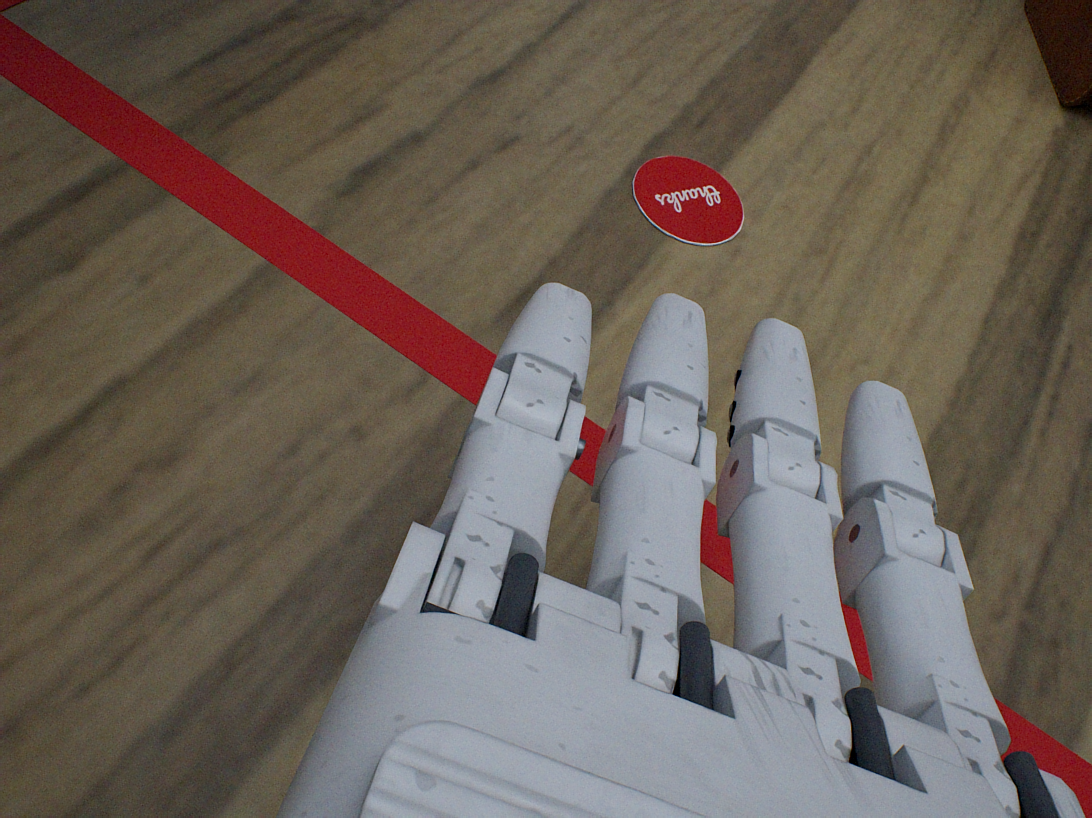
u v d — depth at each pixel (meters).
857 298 0.276
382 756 0.061
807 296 0.271
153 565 0.183
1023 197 0.325
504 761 0.064
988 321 0.286
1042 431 0.268
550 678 0.079
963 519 0.243
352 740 0.069
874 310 0.275
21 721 0.163
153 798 0.163
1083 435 0.271
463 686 0.073
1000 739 0.110
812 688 0.101
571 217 0.262
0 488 0.183
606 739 0.074
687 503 0.120
